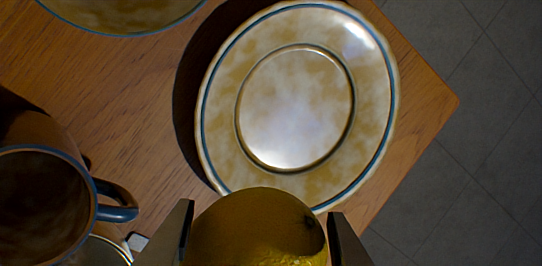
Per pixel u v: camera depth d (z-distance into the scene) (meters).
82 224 0.364
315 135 0.517
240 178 0.486
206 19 0.448
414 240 1.666
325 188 0.526
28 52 0.401
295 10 0.458
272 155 0.504
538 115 1.735
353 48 0.498
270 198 0.233
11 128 0.355
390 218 1.601
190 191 0.485
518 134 1.722
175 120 0.461
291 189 0.514
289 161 0.513
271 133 0.497
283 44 0.474
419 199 1.627
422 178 1.609
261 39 0.458
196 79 0.459
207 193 0.492
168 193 0.477
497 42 1.580
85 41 0.415
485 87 1.610
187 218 0.229
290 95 0.494
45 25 0.400
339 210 0.559
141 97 0.444
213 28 0.452
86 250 0.409
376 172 0.565
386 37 0.524
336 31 0.485
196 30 0.447
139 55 0.434
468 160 1.665
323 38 0.485
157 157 0.464
